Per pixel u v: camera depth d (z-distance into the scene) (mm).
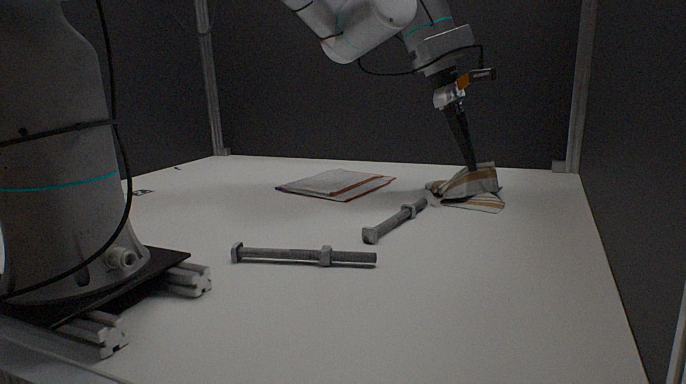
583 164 951
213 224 780
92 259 445
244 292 525
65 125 432
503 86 1076
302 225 754
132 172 1205
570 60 1001
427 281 533
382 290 515
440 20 773
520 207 800
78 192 450
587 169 872
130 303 511
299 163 1301
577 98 990
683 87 326
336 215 800
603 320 436
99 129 466
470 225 719
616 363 373
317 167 1232
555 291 496
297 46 1286
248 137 1451
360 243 662
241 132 1458
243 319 466
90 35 1065
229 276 570
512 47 1045
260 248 609
